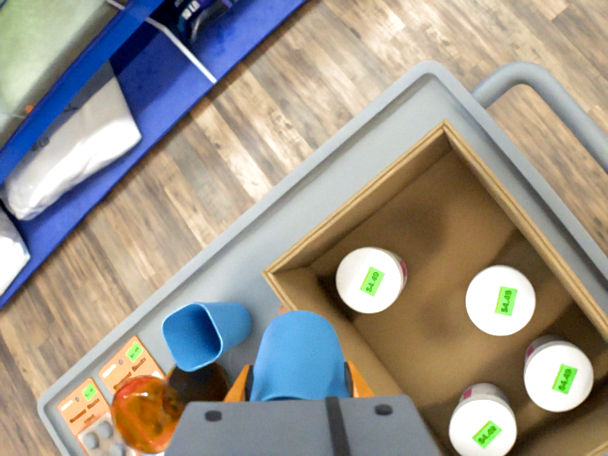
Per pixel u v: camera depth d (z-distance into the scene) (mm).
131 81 1603
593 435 402
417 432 154
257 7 1470
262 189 1494
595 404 454
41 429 1752
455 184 547
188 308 552
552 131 1246
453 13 1335
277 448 148
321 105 1446
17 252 1681
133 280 1628
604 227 1197
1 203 1781
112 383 683
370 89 1403
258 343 617
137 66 1599
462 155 459
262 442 152
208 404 182
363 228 578
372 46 1405
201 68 1521
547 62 1253
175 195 1587
